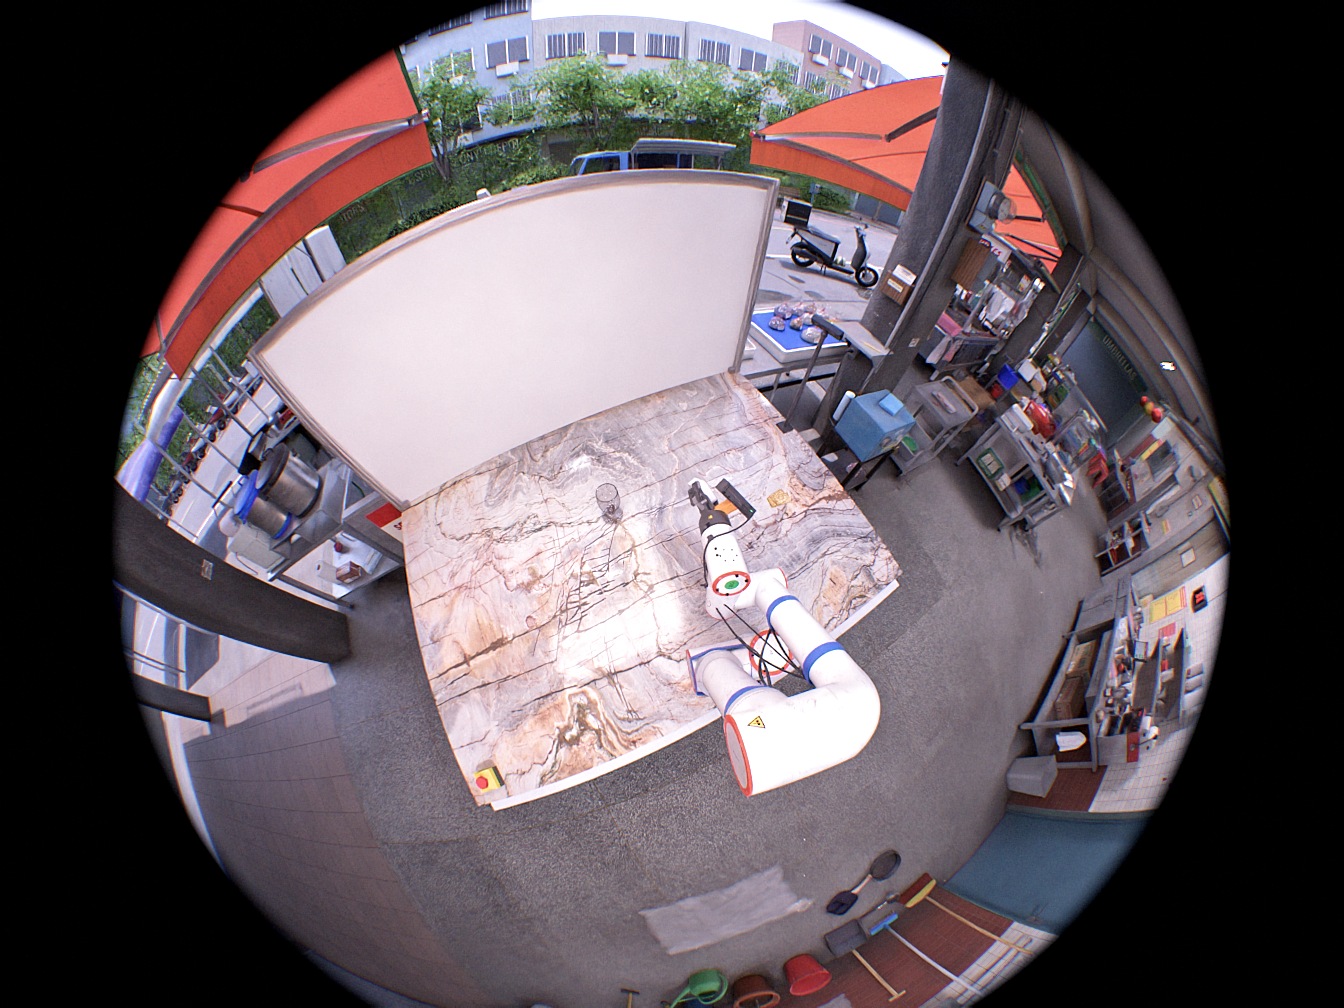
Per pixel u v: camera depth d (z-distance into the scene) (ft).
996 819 3.366
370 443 2.677
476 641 3.048
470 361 2.746
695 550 3.578
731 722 1.179
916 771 4.462
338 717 4.327
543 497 3.809
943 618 5.904
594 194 1.833
